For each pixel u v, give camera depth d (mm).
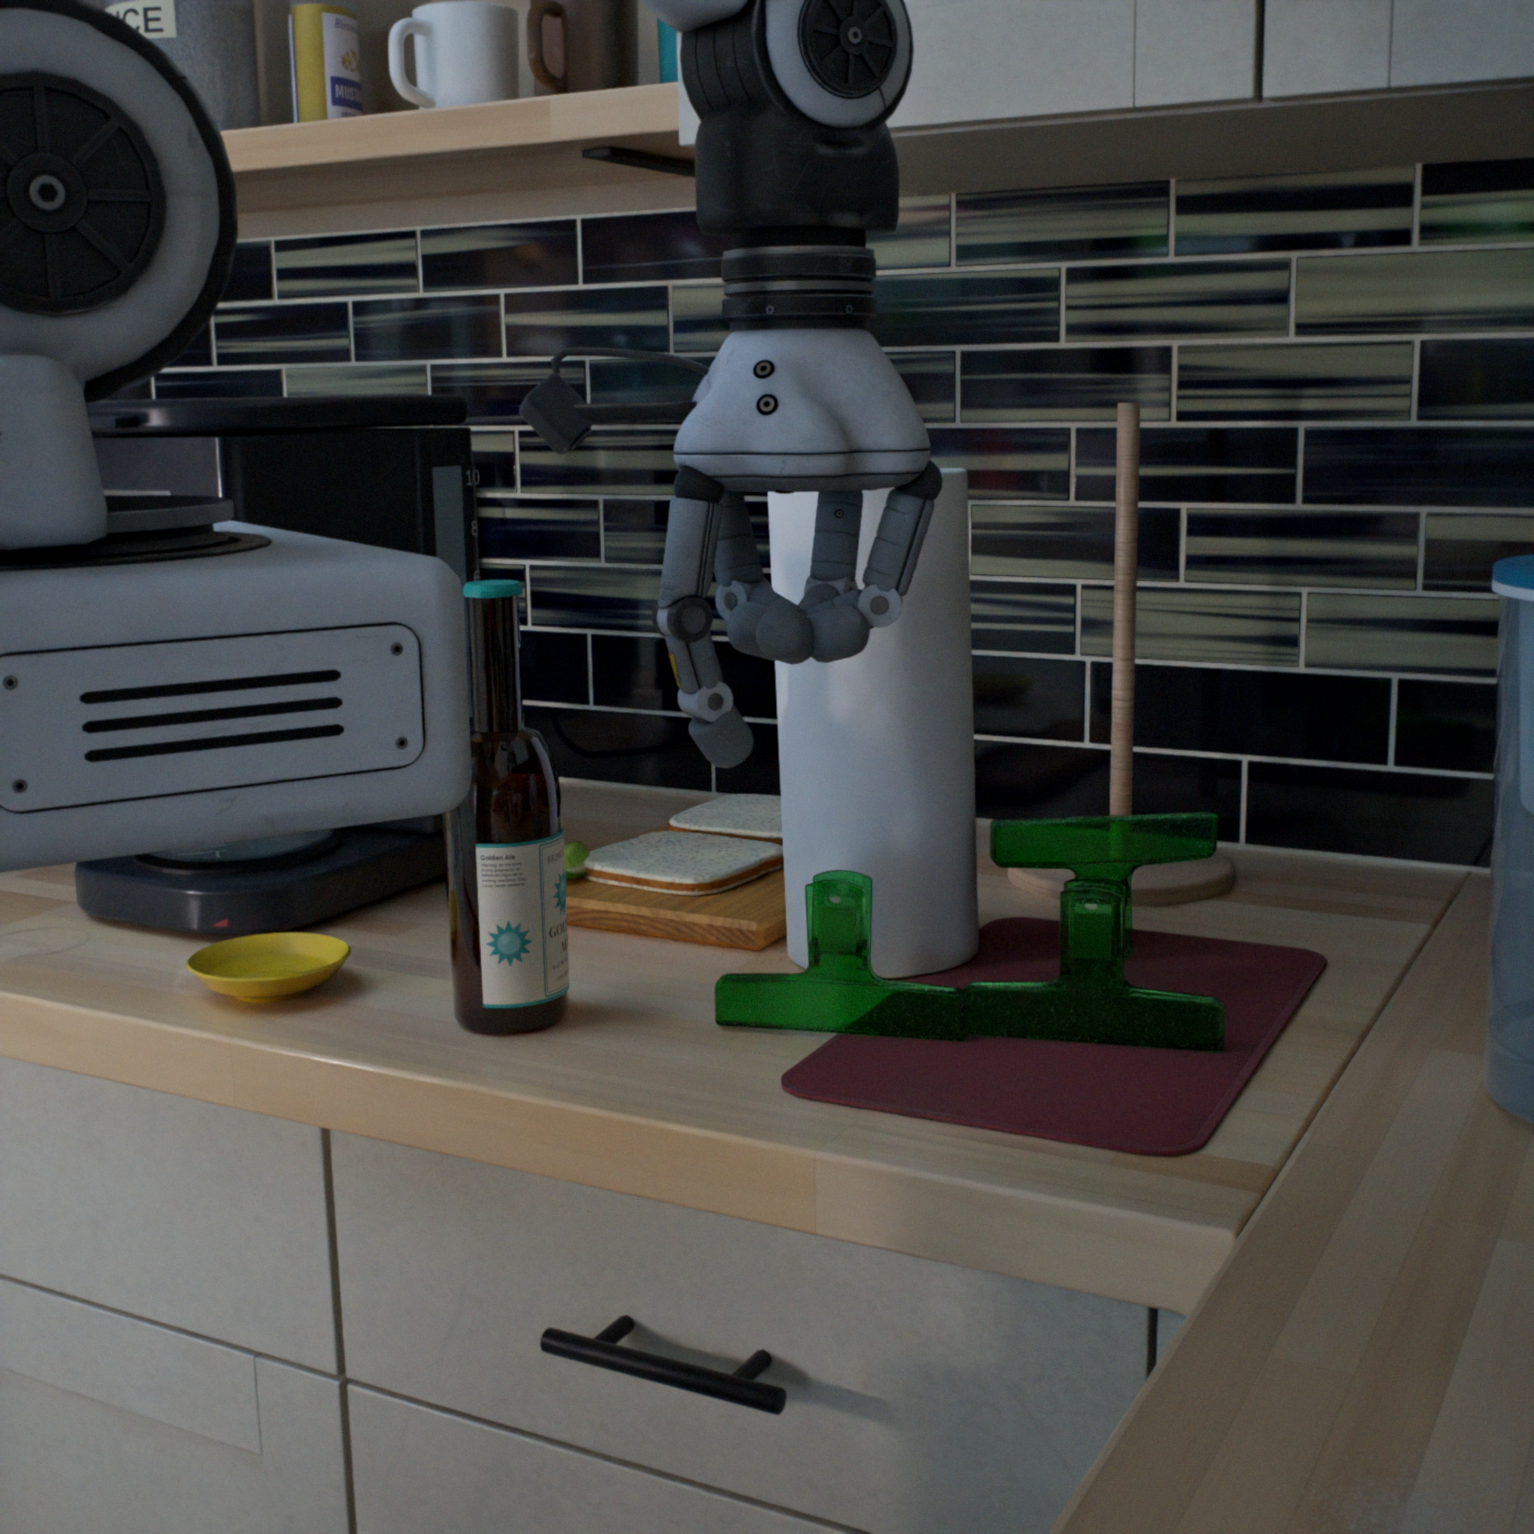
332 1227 1011
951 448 1391
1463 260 1203
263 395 1692
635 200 1489
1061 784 1398
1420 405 1232
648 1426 927
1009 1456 833
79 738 508
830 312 703
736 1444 904
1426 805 1275
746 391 698
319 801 547
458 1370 981
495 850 951
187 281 559
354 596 543
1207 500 1309
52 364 527
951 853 1052
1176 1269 747
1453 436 1225
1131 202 1297
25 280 529
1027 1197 774
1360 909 1183
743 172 688
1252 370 1279
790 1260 870
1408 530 1249
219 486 1071
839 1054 931
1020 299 1346
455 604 561
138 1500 1138
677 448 716
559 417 736
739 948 1120
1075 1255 768
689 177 1457
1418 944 1108
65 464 532
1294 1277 696
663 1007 1015
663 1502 932
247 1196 1033
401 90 1348
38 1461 1178
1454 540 1237
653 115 1201
